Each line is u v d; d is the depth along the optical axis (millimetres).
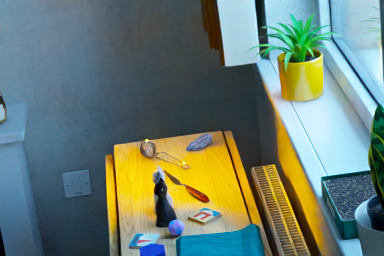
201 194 2731
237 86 3514
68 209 3621
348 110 2620
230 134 3106
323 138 2485
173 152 3023
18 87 3452
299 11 2970
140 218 2677
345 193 2146
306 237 2777
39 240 3566
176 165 2941
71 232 3653
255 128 3573
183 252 2486
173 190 2801
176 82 3491
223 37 2922
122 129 3534
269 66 2964
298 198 2826
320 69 2691
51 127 3510
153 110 3519
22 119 3324
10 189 3327
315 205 2544
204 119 3546
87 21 3393
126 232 2618
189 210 2688
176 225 2556
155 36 3429
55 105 3484
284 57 2747
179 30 3429
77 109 3495
